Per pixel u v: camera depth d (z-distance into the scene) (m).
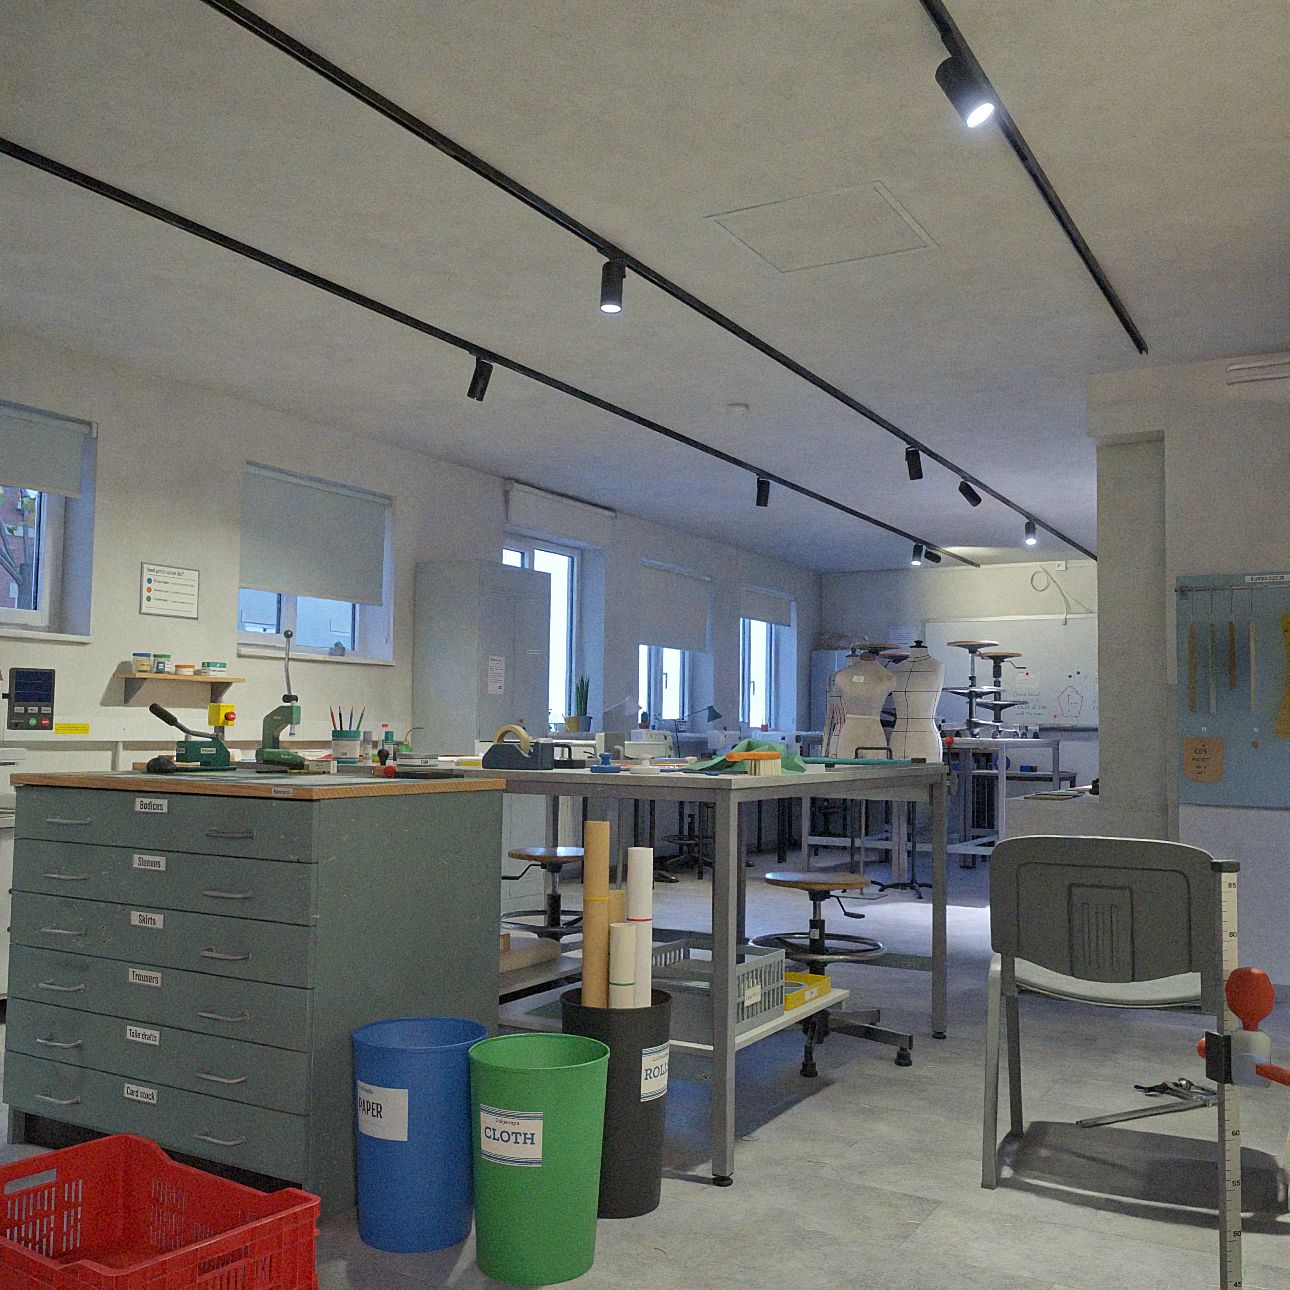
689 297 4.538
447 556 7.451
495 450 7.149
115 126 3.327
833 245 4.063
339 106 3.202
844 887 3.983
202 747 3.456
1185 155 3.406
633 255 4.180
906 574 12.032
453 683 6.998
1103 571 5.601
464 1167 2.552
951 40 2.790
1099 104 3.138
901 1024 4.515
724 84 3.067
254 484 6.247
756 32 2.836
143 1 2.749
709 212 3.825
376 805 2.810
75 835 3.020
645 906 2.812
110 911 2.942
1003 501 8.385
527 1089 2.358
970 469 7.480
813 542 10.444
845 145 3.376
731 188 3.654
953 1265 2.473
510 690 7.185
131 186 3.698
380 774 3.217
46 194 3.762
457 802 3.056
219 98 3.170
